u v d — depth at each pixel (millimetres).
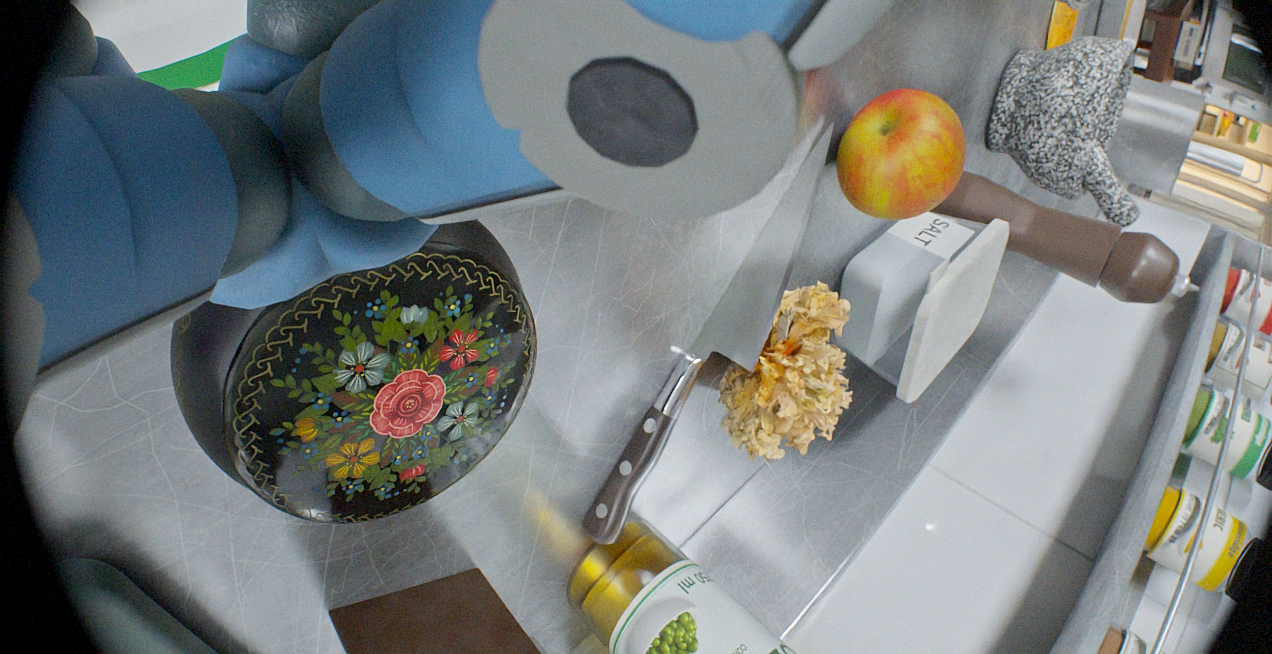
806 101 306
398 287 131
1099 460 453
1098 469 447
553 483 290
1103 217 713
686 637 286
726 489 446
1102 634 284
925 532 434
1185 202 5355
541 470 279
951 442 492
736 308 319
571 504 308
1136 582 366
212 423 122
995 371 537
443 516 245
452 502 246
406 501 159
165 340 143
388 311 131
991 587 392
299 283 61
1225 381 449
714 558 421
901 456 466
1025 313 570
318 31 58
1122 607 355
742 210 307
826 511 438
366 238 63
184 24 109
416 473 156
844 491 449
